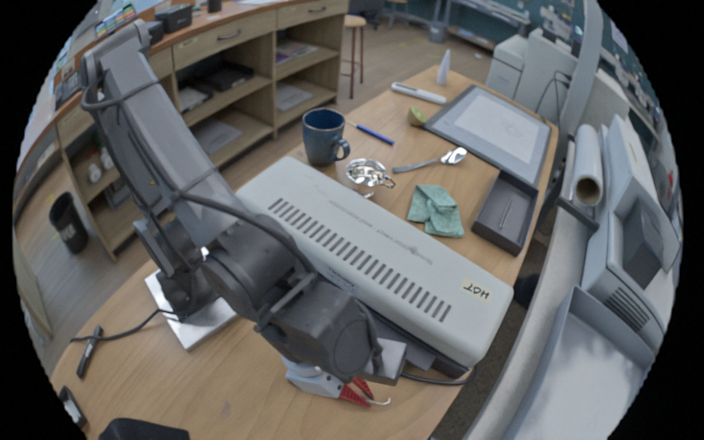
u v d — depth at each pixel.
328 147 0.707
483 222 0.698
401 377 0.481
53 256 1.433
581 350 0.500
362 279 0.466
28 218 1.565
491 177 0.805
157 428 0.364
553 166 1.207
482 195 0.757
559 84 1.046
